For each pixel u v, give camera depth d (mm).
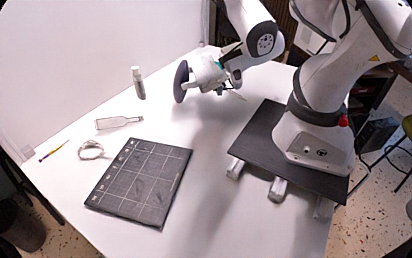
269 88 815
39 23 447
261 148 528
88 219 414
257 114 632
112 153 552
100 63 652
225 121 660
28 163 515
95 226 404
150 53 833
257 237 398
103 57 653
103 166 519
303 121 452
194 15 982
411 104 2114
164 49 896
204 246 385
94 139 590
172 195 450
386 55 276
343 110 434
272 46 522
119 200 436
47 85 529
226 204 451
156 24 796
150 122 650
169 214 431
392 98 2184
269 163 492
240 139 551
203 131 623
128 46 724
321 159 484
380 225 1109
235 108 713
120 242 384
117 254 367
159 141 589
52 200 441
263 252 377
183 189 477
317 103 411
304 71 409
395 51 260
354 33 292
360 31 282
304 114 437
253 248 382
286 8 2678
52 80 536
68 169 508
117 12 628
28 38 439
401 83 2490
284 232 405
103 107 705
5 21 369
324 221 410
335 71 351
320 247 380
